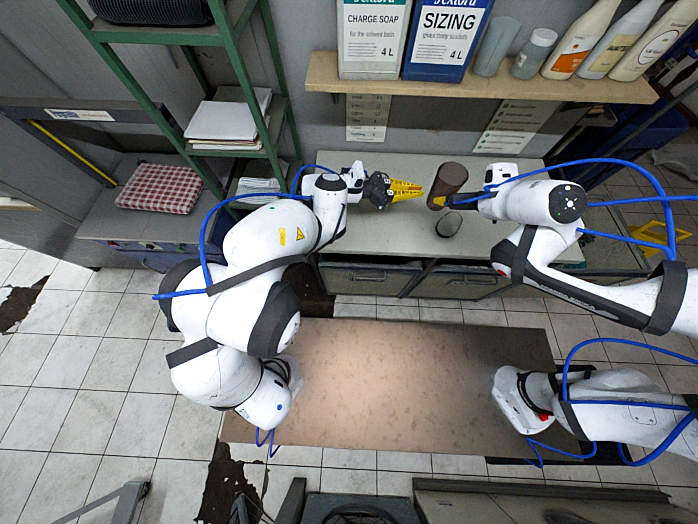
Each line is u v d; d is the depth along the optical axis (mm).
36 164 898
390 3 566
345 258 1436
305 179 644
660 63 3121
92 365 1515
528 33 733
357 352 904
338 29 612
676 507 1178
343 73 708
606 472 1306
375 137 1091
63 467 1296
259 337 299
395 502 1176
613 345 1594
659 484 1286
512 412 816
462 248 947
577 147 1631
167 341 1581
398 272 1165
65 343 1570
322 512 1074
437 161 1152
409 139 1106
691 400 406
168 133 734
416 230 982
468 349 912
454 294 1533
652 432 431
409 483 1280
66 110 757
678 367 1538
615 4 578
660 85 2601
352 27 608
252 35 769
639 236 1405
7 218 1080
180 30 505
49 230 1176
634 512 1120
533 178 1110
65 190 992
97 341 1577
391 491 1266
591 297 375
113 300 1697
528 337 932
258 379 455
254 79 893
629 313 344
